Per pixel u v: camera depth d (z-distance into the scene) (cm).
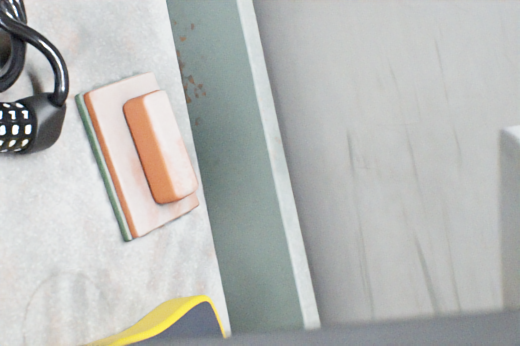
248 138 60.5
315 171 61.5
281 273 59.0
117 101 57.6
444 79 55.6
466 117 54.7
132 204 56.5
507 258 9.8
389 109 57.9
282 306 59.0
